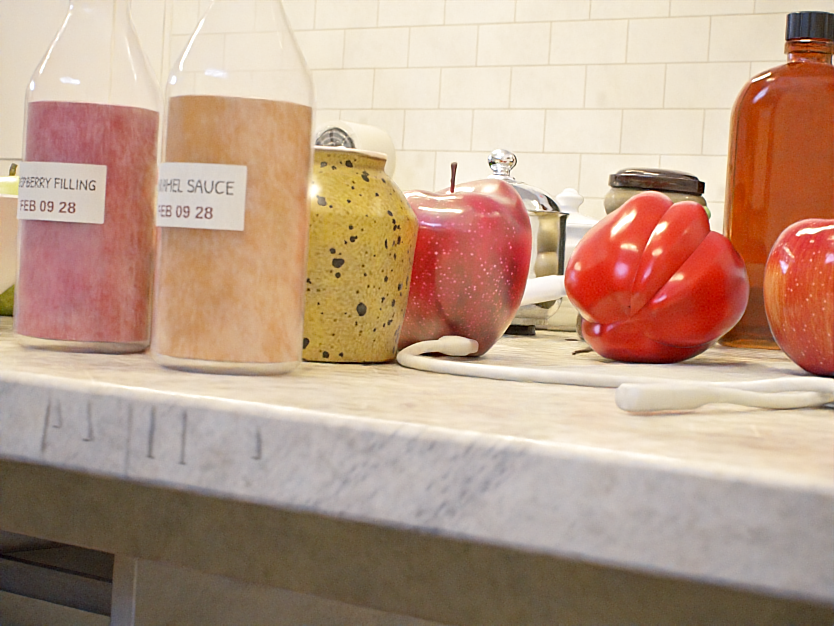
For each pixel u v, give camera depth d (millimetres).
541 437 438
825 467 408
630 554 414
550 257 1045
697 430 485
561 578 483
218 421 492
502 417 488
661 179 1012
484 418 481
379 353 690
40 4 3703
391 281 687
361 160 688
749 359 924
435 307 758
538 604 487
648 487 411
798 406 586
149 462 508
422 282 756
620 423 492
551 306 1052
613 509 416
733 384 615
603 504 418
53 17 3678
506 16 2997
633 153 2848
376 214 676
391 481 456
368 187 681
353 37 3196
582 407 540
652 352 800
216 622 646
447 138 3069
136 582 609
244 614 659
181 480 501
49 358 611
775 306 769
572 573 481
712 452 427
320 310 671
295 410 478
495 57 3010
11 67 3755
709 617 456
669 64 2810
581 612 479
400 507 454
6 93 3764
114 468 517
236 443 488
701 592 457
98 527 592
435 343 737
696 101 2781
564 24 2928
